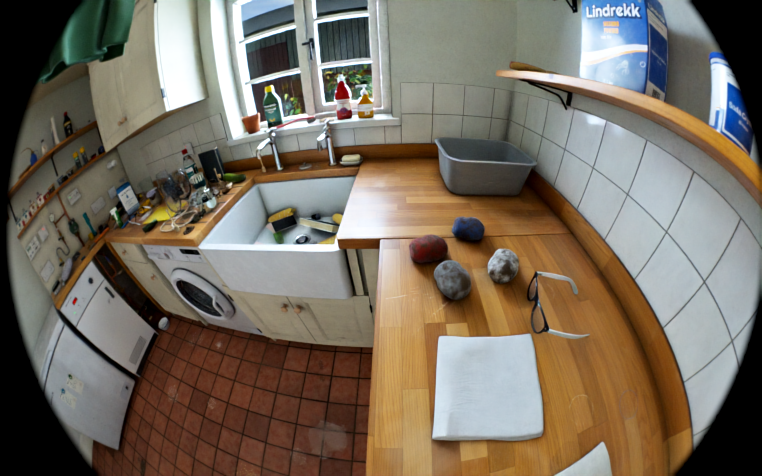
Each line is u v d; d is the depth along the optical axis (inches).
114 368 21.33
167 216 30.45
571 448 6.04
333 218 42.61
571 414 7.98
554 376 10.56
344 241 23.84
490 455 7.53
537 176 29.54
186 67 24.49
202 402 31.66
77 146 19.36
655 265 9.76
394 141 40.93
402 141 40.88
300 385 39.84
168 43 17.71
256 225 40.81
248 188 38.91
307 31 32.06
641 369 7.79
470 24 26.42
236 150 41.39
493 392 10.66
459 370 12.16
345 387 40.07
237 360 42.80
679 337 5.36
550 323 13.93
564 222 23.75
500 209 26.94
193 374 36.90
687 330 4.70
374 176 35.90
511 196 29.57
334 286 28.82
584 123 17.93
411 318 15.88
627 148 12.39
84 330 15.30
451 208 27.46
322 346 47.97
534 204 27.74
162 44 16.52
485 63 30.69
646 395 5.80
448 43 29.16
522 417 8.86
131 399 22.57
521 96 30.63
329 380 41.26
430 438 9.03
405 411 10.53
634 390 6.84
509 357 12.36
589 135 17.57
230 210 33.39
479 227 21.29
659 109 4.35
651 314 9.17
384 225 25.21
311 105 41.47
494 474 6.45
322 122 36.25
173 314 49.95
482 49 29.11
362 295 31.66
